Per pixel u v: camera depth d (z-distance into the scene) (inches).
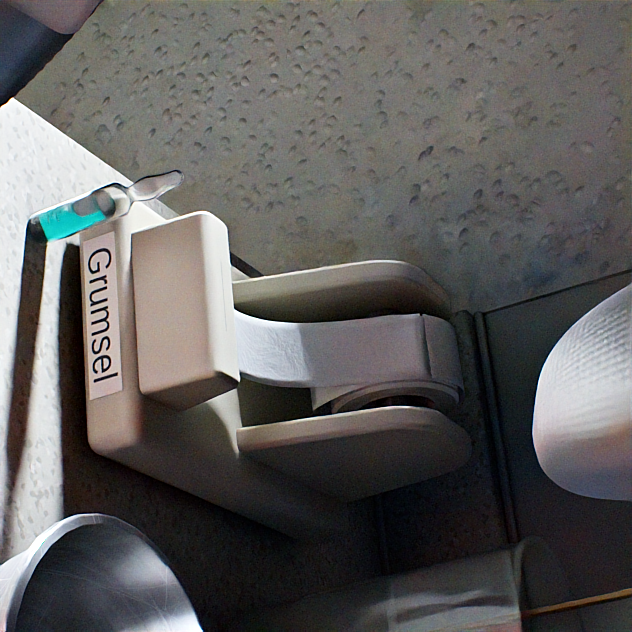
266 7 29.35
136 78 30.36
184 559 18.30
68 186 18.23
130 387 16.72
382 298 19.53
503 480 23.41
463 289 25.35
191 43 29.97
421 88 27.04
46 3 2.86
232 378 16.71
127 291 17.19
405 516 23.73
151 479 18.12
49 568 14.79
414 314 19.09
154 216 18.13
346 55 28.07
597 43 25.65
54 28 2.91
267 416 19.39
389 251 26.27
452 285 25.47
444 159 26.34
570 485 6.22
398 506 23.84
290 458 18.84
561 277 24.57
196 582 18.41
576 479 6.14
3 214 16.82
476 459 23.47
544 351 23.95
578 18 25.98
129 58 30.62
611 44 25.51
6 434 15.77
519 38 26.41
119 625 15.47
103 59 30.96
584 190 24.88
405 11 27.75
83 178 18.60
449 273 25.57
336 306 19.61
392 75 27.43
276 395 19.80
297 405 20.29
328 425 18.35
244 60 29.18
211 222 17.28
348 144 27.40
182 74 29.82
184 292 16.96
